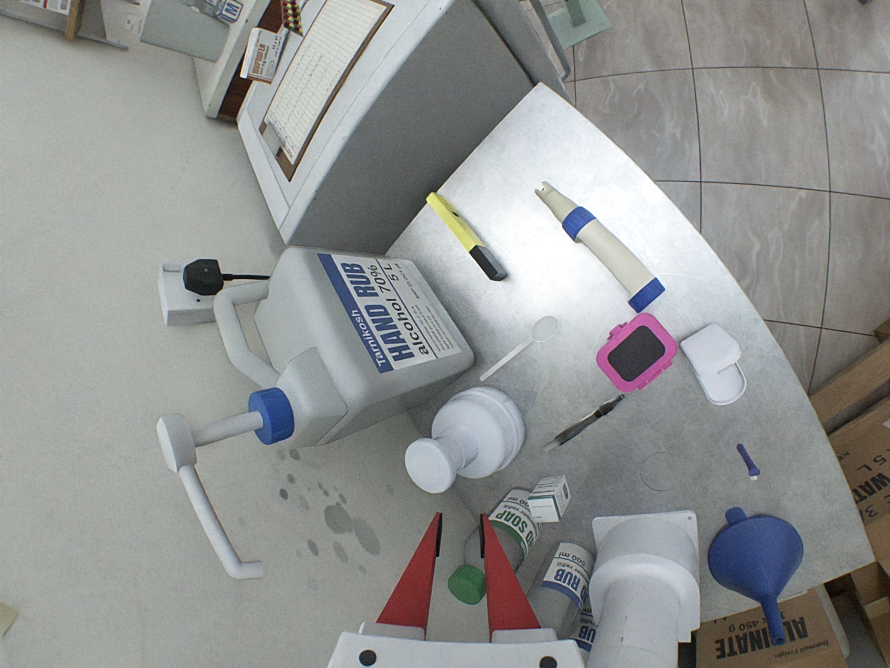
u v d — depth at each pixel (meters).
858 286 0.549
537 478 0.406
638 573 0.264
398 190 0.541
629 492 0.340
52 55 0.318
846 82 0.448
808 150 0.568
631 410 0.332
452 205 0.425
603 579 0.292
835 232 0.568
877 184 0.467
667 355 0.277
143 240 0.355
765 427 0.251
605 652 0.193
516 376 0.407
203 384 0.332
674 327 0.298
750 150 0.667
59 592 0.129
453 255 0.434
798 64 0.515
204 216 0.463
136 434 0.248
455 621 0.362
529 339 0.382
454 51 0.342
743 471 0.266
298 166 0.456
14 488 0.139
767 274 0.705
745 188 0.700
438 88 0.387
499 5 0.300
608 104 0.873
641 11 0.727
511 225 0.383
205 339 0.363
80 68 0.367
